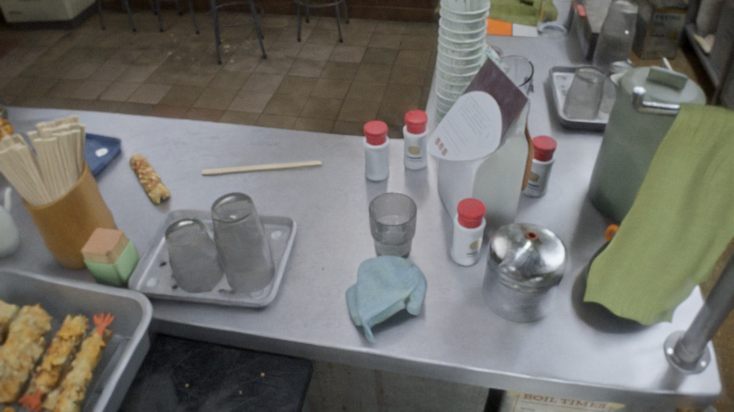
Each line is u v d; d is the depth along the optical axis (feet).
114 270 2.341
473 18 2.788
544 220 2.685
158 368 2.267
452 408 2.475
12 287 2.392
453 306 2.314
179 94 9.674
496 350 2.151
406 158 2.987
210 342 2.492
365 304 2.161
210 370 2.259
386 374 2.379
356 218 2.728
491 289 2.227
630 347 2.136
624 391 2.015
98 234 2.383
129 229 2.710
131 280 2.370
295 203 2.823
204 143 3.240
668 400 2.012
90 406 2.115
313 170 3.024
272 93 9.619
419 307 2.250
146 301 2.210
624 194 2.547
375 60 10.427
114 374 1.956
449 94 3.110
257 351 2.462
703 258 1.717
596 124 3.186
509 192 2.456
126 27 11.949
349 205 2.802
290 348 2.256
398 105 9.226
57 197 2.309
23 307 2.452
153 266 2.492
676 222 1.614
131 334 2.353
